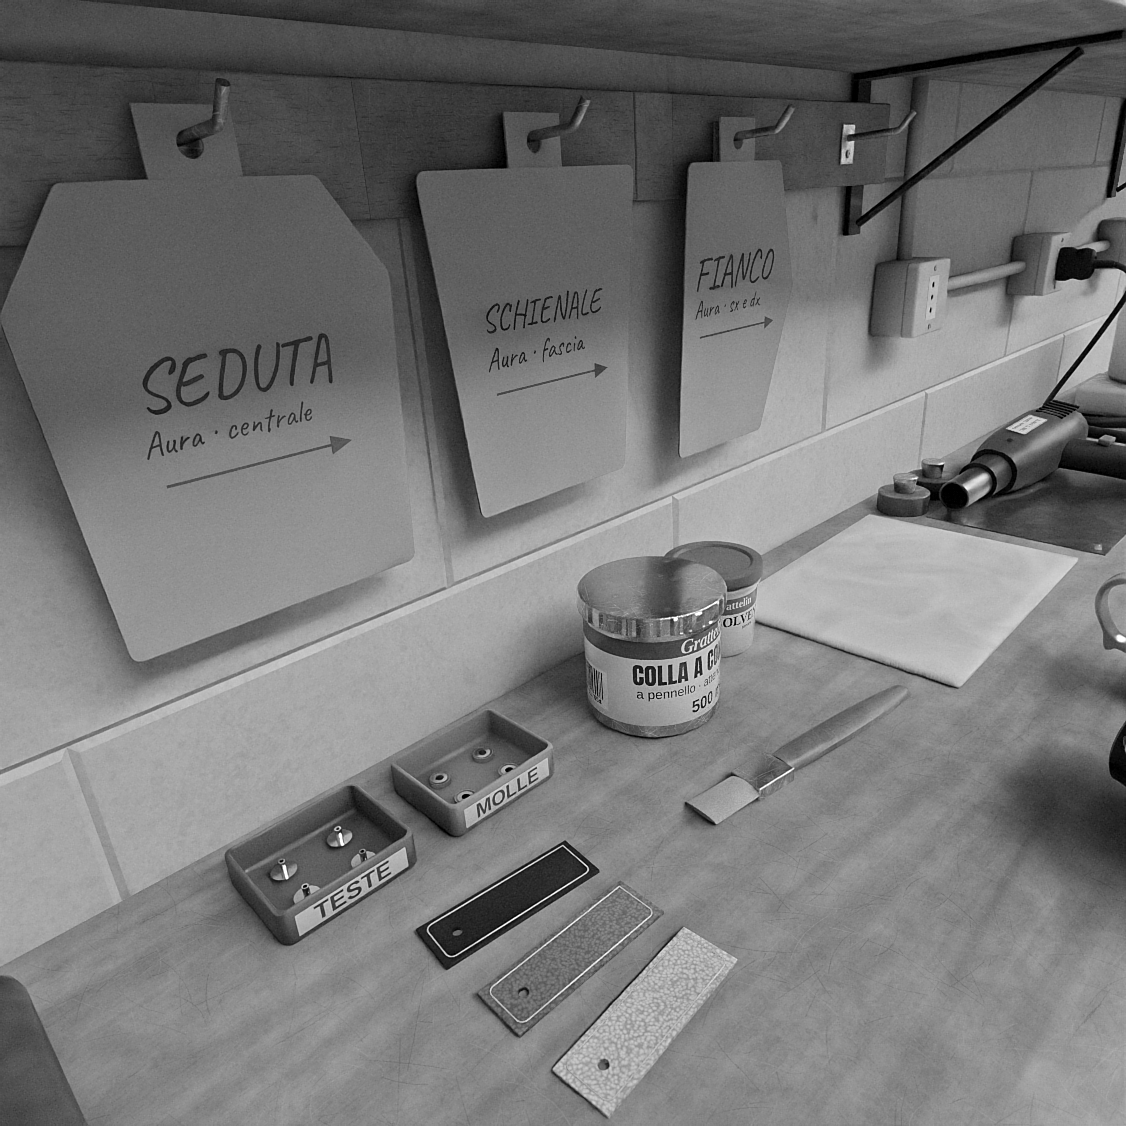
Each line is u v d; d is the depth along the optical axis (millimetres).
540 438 571
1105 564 794
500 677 650
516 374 542
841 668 653
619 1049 370
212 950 437
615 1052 368
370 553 498
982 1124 333
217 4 380
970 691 613
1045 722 573
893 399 996
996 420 1248
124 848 474
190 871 491
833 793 519
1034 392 1333
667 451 724
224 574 439
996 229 1078
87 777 449
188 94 386
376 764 575
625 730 585
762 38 559
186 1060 380
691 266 635
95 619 431
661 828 500
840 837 484
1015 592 742
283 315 427
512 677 660
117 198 363
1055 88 1045
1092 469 983
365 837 503
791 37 562
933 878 452
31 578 406
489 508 554
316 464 460
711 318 667
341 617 535
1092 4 517
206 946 439
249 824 527
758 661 670
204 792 499
